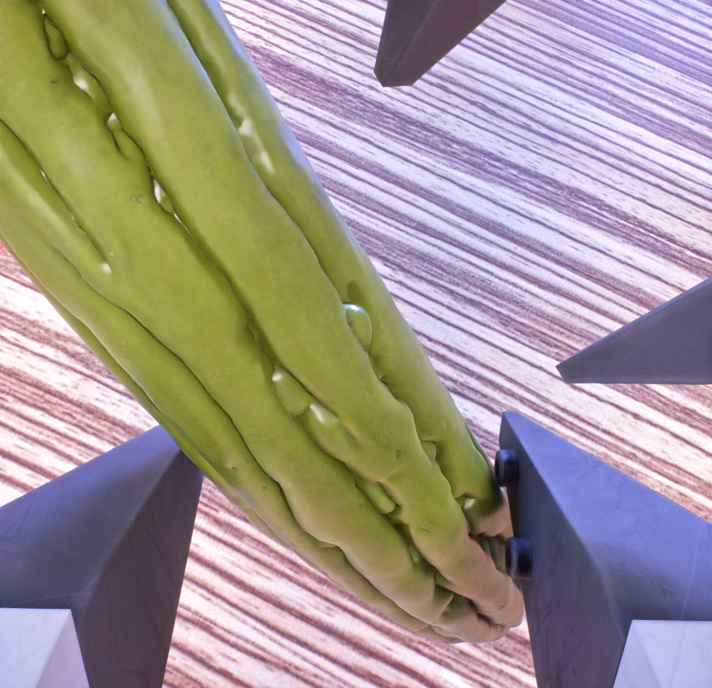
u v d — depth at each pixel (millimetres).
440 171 252
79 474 97
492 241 243
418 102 264
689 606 72
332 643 187
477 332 228
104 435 202
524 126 265
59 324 214
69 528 82
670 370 74
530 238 245
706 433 223
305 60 266
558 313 234
